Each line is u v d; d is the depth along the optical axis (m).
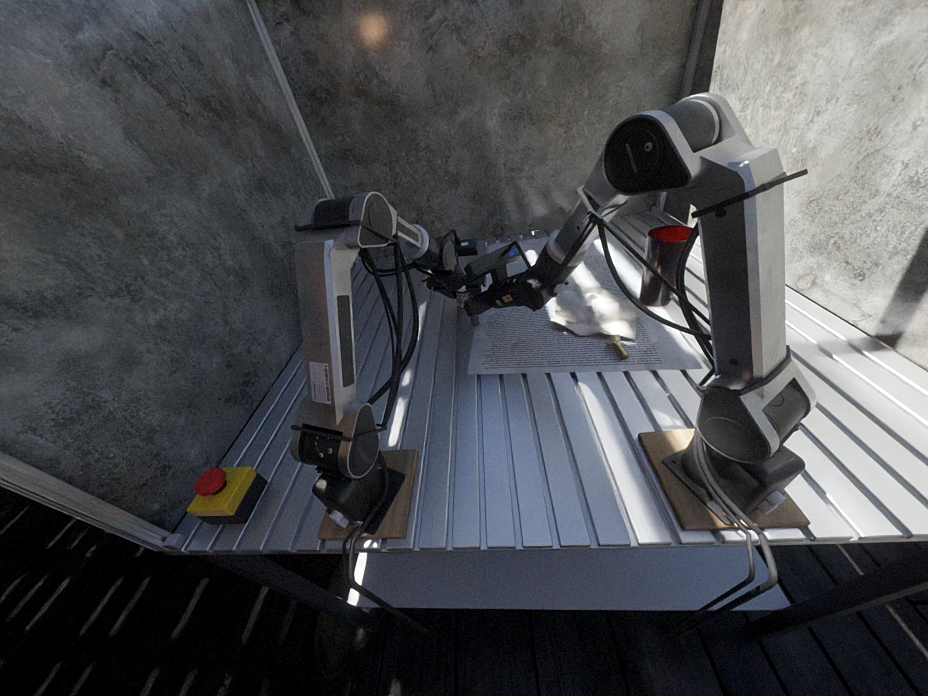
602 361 0.584
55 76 0.405
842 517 0.341
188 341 0.543
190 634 1.101
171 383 0.507
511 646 0.923
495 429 0.513
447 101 0.919
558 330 0.680
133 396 0.452
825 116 0.540
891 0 0.435
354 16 0.810
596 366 0.577
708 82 0.796
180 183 0.562
